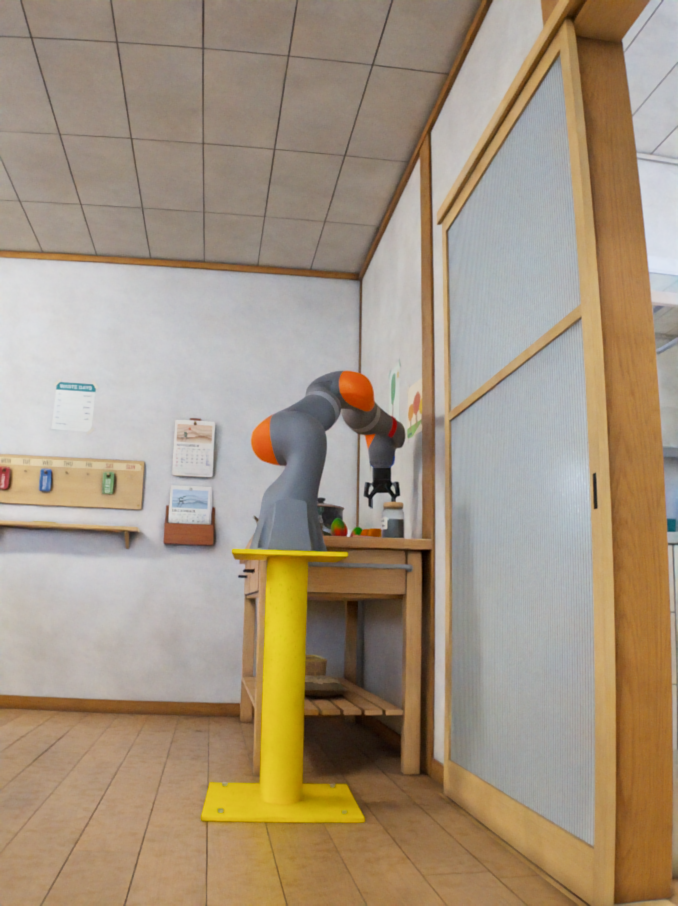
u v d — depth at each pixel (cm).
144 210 404.7
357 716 415.4
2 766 261.0
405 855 182.0
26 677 408.6
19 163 358.7
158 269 464.1
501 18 239.1
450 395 269.4
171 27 269.7
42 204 398.0
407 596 289.6
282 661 234.2
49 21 264.9
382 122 325.5
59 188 382.1
